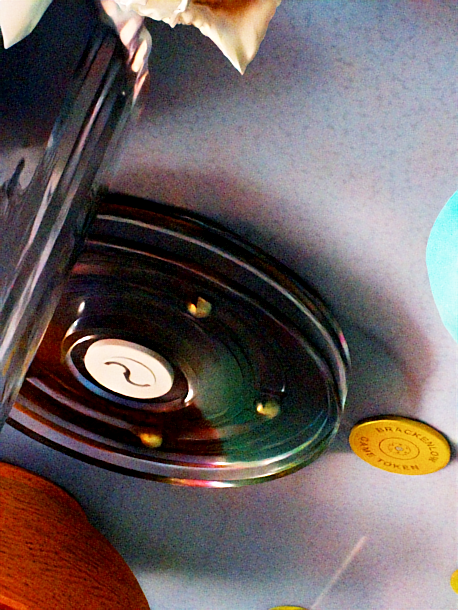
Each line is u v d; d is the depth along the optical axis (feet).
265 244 1.006
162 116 0.924
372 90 0.858
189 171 0.962
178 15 0.617
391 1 0.798
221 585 1.489
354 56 0.839
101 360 1.104
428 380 1.092
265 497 1.308
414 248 0.969
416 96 0.853
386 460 1.192
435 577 1.355
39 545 1.233
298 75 0.863
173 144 0.943
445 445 1.151
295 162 0.928
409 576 1.367
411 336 1.051
